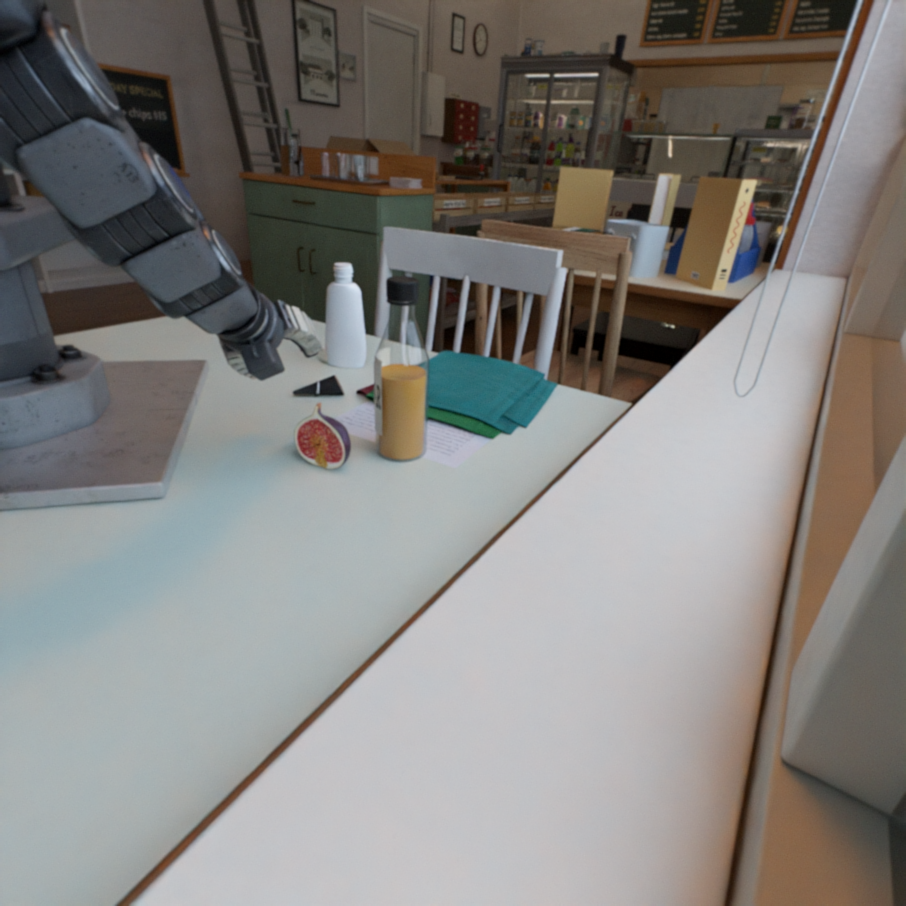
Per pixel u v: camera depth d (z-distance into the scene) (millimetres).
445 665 303
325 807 235
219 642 343
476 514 481
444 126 7285
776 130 4366
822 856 201
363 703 279
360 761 253
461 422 631
